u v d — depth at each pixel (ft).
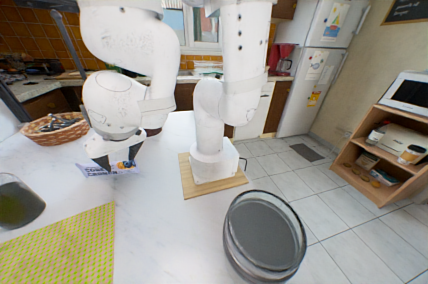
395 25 4.229
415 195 4.283
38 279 0.799
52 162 1.566
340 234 3.483
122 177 1.428
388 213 3.987
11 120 1.990
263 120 6.228
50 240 0.956
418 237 3.491
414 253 3.206
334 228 3.596
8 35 4.144
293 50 5.355
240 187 1.378
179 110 4.857
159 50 0.636
